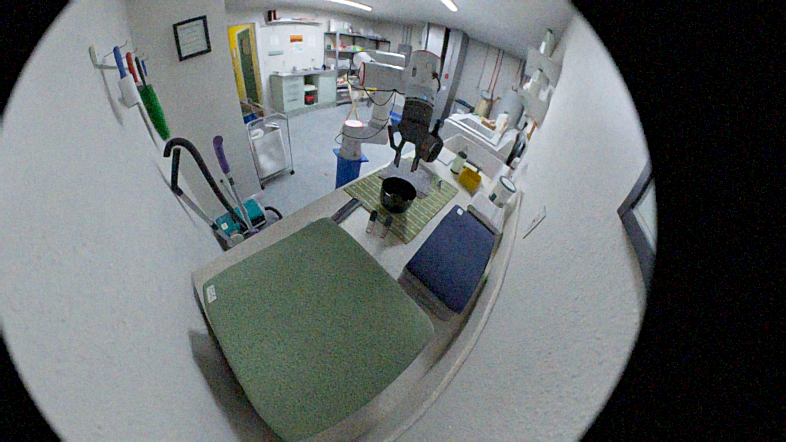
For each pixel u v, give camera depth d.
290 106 3.160
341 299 0.286
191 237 0.744
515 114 1.756
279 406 0.173
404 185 0.600
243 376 0.201
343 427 0.248
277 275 0.309
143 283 0.236
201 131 1.101
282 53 2.621
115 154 0.262
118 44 0.201
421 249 0.414
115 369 0.078
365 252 0.336
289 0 1.528
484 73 2.019
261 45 2.296
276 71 2.796
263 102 3.234
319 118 3.314
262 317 0.266
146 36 0.379
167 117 0.858
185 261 0.523
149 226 0.365
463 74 2.416
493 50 1.507
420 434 0.151
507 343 0.176
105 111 0.208
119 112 0.294
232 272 0.327
